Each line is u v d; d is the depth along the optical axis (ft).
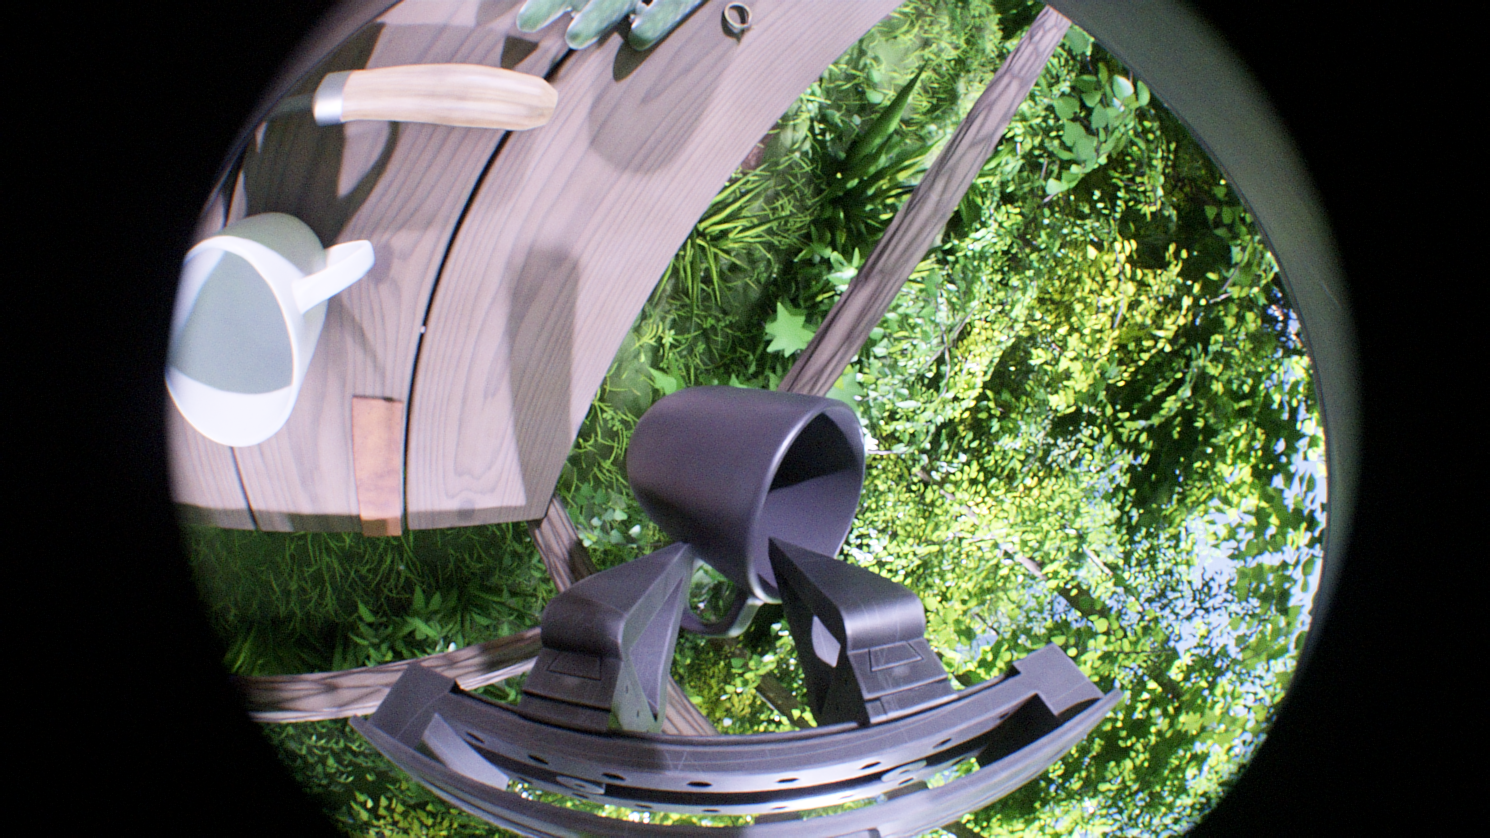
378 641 1.699
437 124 0.251
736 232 3.403
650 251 0.766
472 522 0.812
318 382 0.286
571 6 0.229
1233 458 9.883
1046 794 8.736
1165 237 4.724
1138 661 2.384
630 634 0.194
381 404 0.434
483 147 0.344
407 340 0.436
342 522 0.414
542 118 0.347
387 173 0.235
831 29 0.544
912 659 0.179
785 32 0.503
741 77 0.558
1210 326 9.692
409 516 0.608
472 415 0.654
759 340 5.040
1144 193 6.352
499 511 0.884
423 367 0.494
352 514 0.440
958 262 8.281
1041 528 4.625
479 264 0.483
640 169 0.597
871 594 0.226
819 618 0.246
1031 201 4.076
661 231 0.748
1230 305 2.446
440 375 0.537
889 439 16.605
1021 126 4.448
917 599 0.212
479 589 3.461
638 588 0.241
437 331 0.484
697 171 0.692
